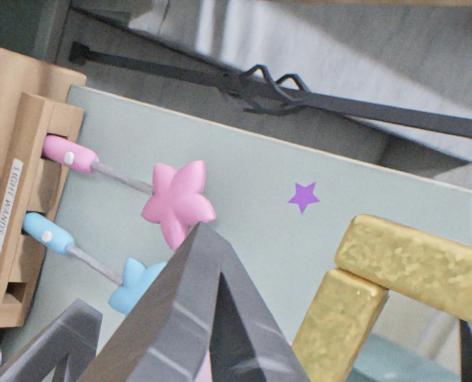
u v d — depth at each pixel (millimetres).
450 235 313
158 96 844
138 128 507
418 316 246
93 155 508
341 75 780
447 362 237
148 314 92
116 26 754
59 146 534
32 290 624
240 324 110
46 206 584
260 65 508
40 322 625
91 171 511
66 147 527
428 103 940
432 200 320
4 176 586
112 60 673
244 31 644
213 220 439
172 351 78
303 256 380
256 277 408
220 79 548
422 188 324
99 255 547
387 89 857
